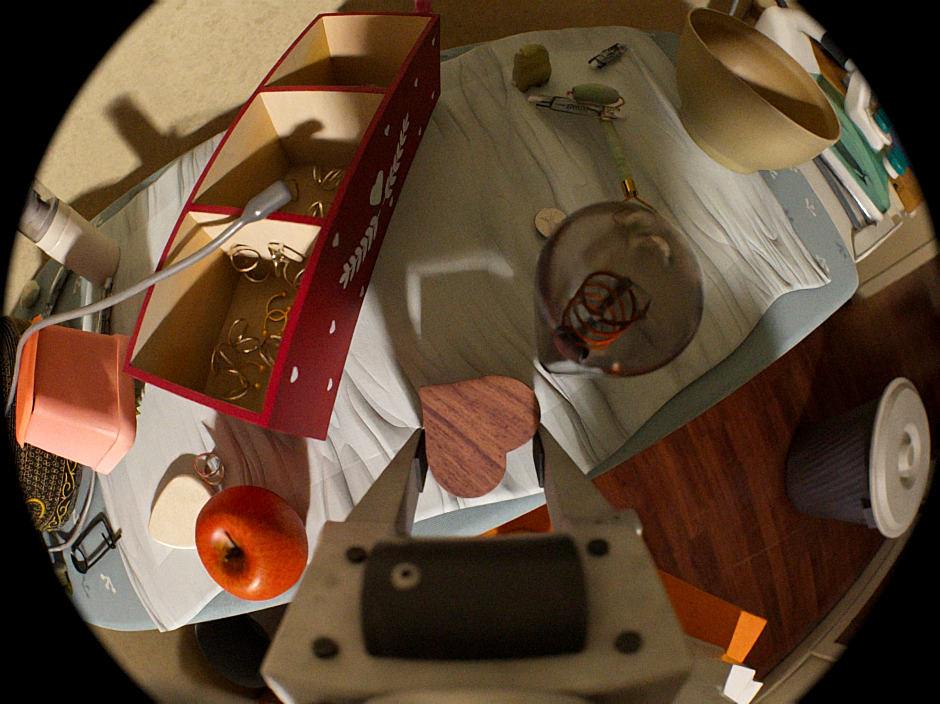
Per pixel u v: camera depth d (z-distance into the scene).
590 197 0.290
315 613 0.086
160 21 0.208
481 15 0.400
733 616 0.299
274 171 0.255
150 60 0.242
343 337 0.233
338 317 0.217
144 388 0.238
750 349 0.270
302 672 0.067
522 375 0.255
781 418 1.164
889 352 1.273
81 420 0.159
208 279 0.215
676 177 0.303
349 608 0.089
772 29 0.299
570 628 0.073
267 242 0.202
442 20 0.390
